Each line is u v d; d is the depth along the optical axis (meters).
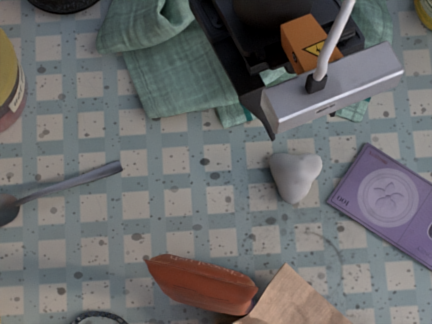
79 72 0.827
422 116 0.808
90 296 0.777
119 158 0.806
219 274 0.596
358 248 0.780
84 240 0.789
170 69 0.820
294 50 0.589
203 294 0.606
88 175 0.798
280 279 0.752
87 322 0.771
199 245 0.785
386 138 0.804
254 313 0.743
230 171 0.800
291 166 0.773
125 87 0.823
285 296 0.758
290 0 0.600
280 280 0.752
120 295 0.776
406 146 0.801
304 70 0.579
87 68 0.828
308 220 0.788
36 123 0.817
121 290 0.777
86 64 0.829
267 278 0.776
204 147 0.806
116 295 0.776
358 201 0.787
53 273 0.782
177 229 0.789
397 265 0.776
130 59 0.826
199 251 0.784
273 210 0.791
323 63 0.530
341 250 0.780
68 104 0.820
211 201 0.794
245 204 0.793
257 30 0.627
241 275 0.604
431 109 0.809
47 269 0.783
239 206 0.792
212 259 0.782
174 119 0.814
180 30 0.801
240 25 0.630
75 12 0.839
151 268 0.598
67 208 0.796
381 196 0.787
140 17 0.805
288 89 0.571
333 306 0.766
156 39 0.807
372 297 0.770
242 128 0.810
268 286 0.746
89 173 0.799
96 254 0.785
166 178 0.800
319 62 0.530
